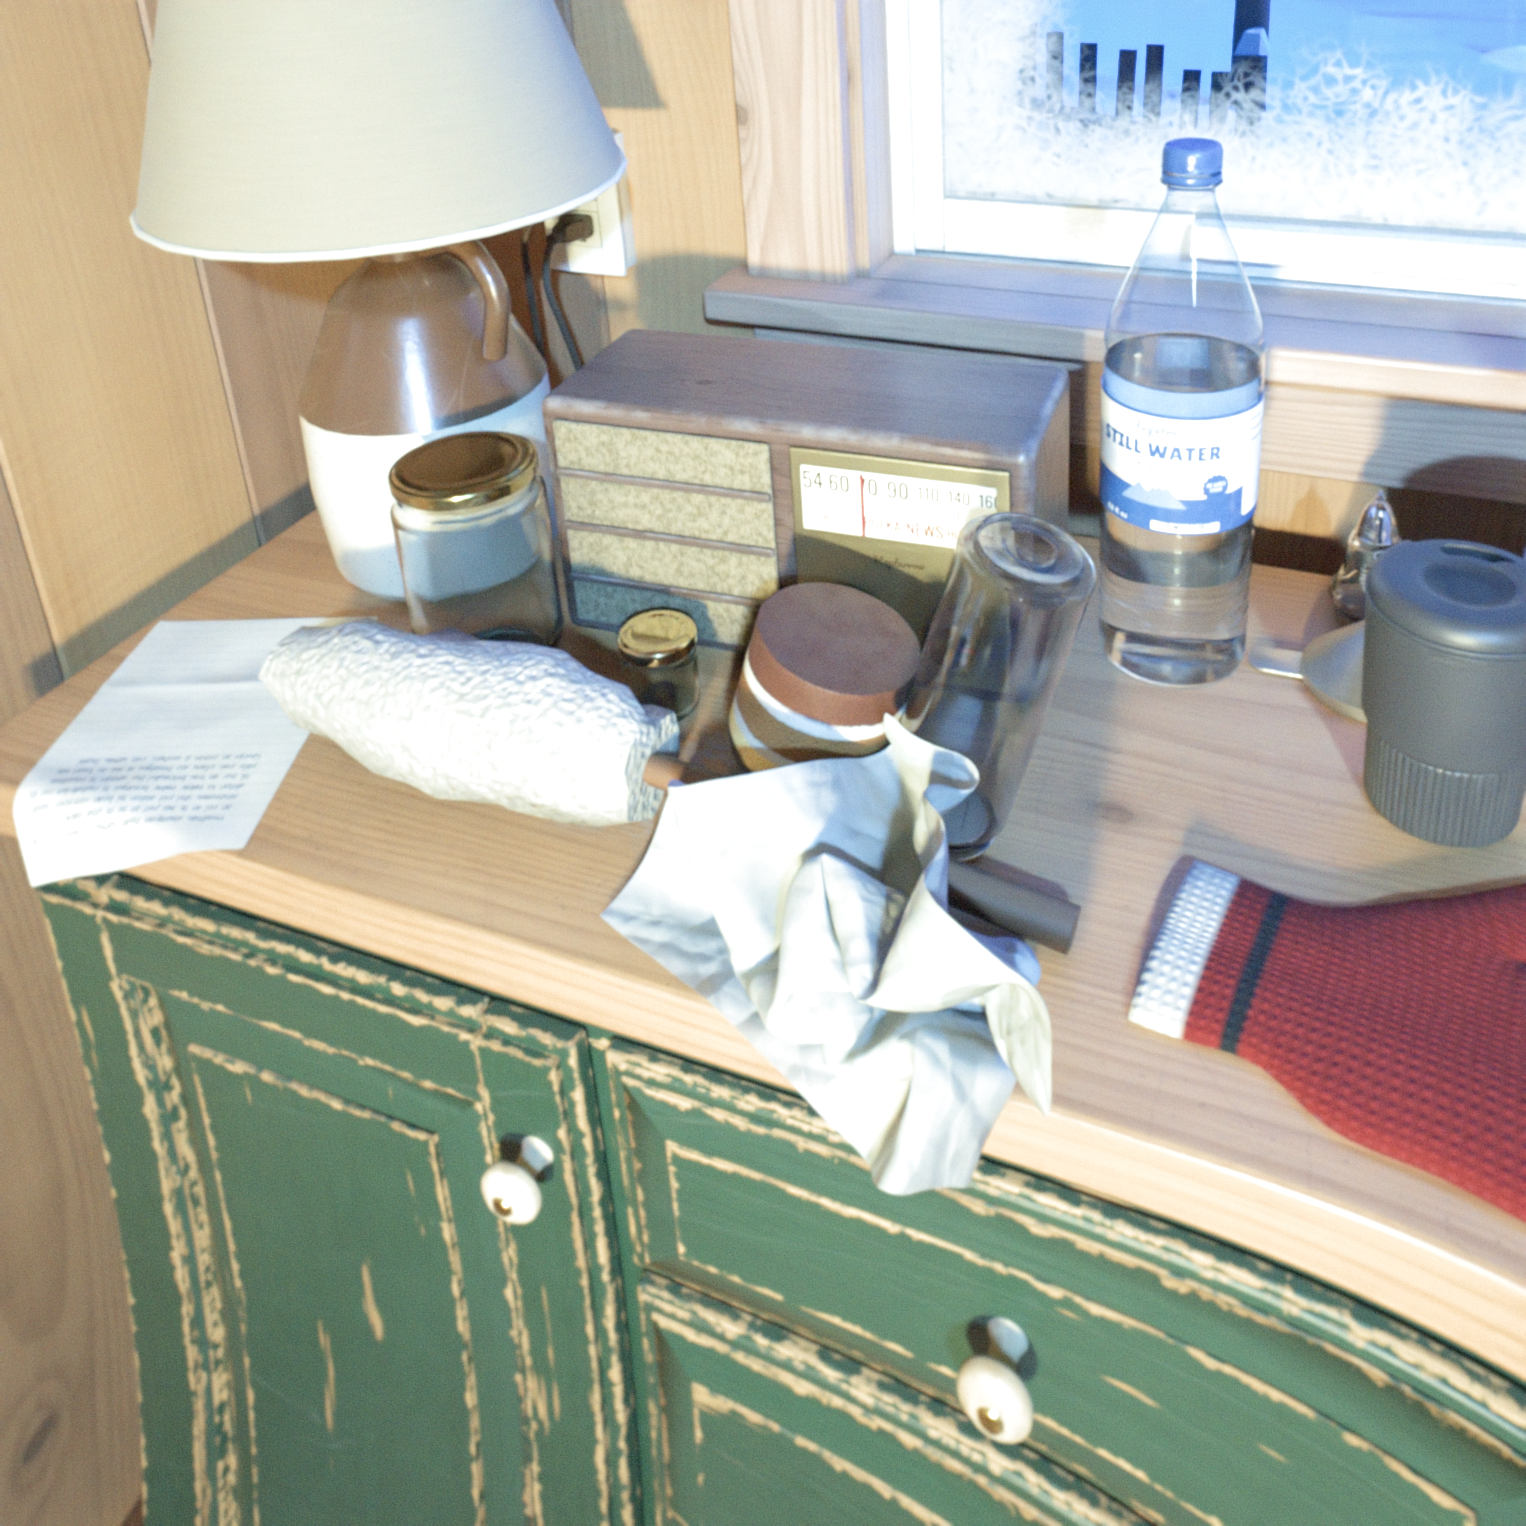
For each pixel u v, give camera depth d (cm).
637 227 109.2
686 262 108.6
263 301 108.4
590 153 84.2
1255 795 70.9
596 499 81.3
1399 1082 54.2
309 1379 85.0
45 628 92.8
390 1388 82.0
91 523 95.5
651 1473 78.1
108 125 93.9
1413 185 93.2
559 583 92.9
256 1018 74.8
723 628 81.6
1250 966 59.6
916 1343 62.9
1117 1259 56.9
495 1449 80.5
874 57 99.4
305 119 73.9
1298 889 64.9
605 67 105.1
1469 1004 57.4
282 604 92.1
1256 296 95.4
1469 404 87.8
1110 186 101.4
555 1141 68.3
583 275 112.9
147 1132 83.1
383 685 71.9
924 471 73.4
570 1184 69.1
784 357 84.5
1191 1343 56.3
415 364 86.3
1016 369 81.2
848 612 70.5
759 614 68.6
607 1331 73.1
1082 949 62.2
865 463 74.4
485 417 87.8
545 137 80.5
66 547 93.8
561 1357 74.4
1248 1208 52.5
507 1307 76.8
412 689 71.1
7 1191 96.5
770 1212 63.7
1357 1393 53.9
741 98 99.5
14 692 91.1
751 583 79.8
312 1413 85.8
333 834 71.3
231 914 74.9
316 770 76.1
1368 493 94.2
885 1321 63.2
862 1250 62.2
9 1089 95.0
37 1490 104.8
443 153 76.0
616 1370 74.0
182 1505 93.1
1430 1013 57.0
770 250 103.1
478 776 69.0
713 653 84.6
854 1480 67.7
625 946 63.6
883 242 104.9
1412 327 89.2
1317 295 95.1
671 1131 64.8
